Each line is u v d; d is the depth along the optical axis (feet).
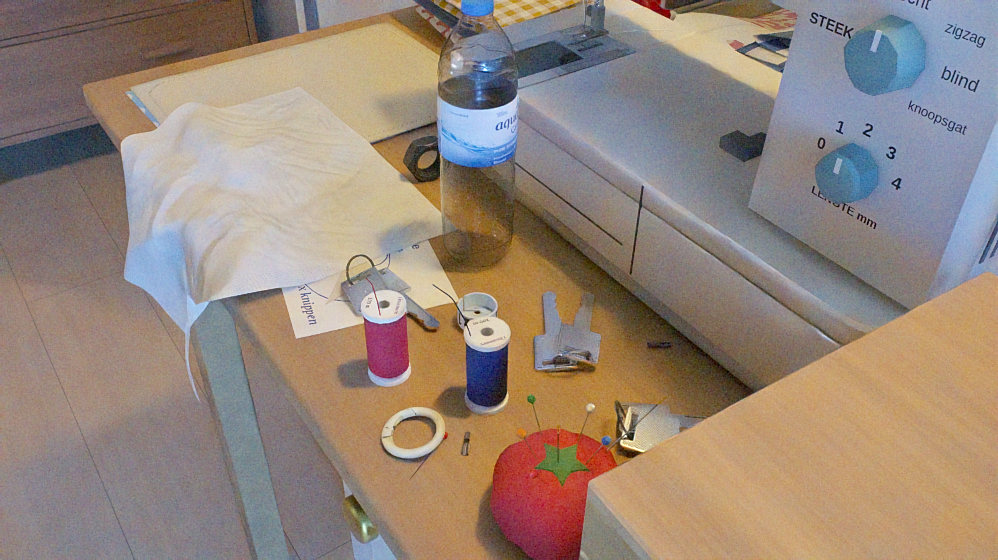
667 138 1.804
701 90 1.969
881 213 1.355
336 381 1.677
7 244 5.978
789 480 0.895
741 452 0.922
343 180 2.211
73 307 5.492
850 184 1.321
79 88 6.075
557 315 1.810
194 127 2.303
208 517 4.311
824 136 1.393
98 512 4.329
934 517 0.864
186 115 2.347
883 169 1.325
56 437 4.690
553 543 1.314
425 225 2.063
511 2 2.677
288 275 1.895
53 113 6.066
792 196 1.492
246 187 2.142
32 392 4.937
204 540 4.212
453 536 1.415
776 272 1.472
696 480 0.893
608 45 2.146
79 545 4.187
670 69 2.049
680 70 2.045
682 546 0.833
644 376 1.698
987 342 1.058
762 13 9.163
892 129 1.289
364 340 1.765
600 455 1.385
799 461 0.914
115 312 5.461
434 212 2.105
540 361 1.712
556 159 1.895
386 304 1.606
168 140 2.334
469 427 1.592
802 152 1.440
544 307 1.832
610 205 1.789
